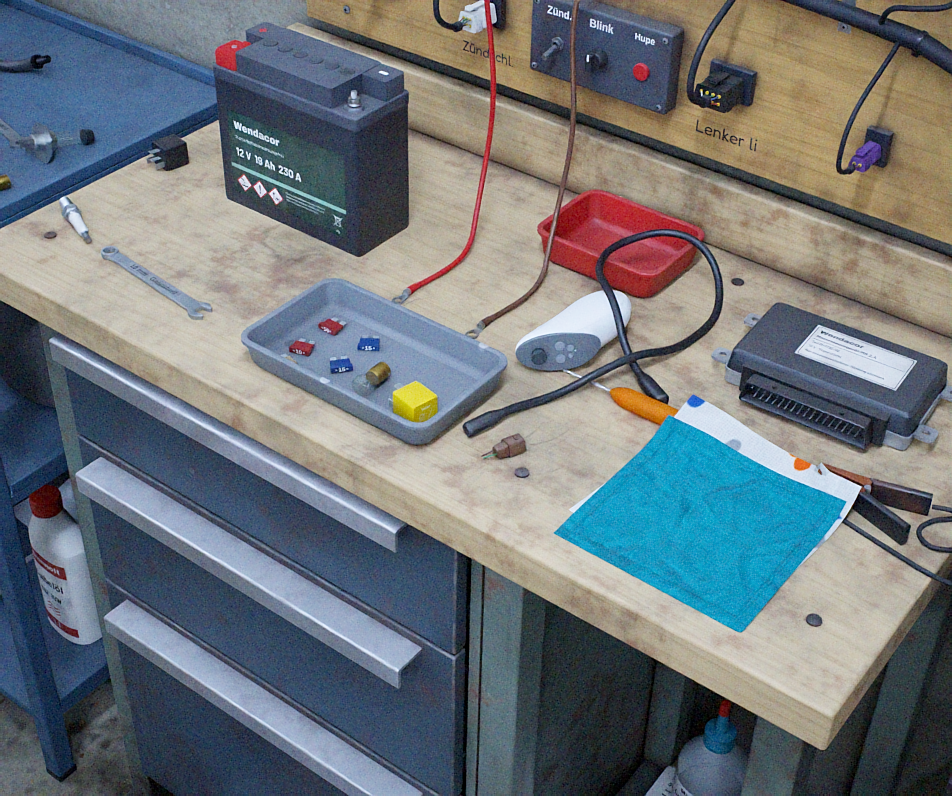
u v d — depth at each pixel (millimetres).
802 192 1368
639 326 1308
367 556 1267
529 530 1092
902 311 1321
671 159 1412
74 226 1405
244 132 1398
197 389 1243
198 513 1414
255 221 1434
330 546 1296
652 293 1337
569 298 1340
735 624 1019
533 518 1103
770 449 1154
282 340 1269
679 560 1068
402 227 1423
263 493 1322
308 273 1362
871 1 1186
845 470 1129
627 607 1035
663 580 1052
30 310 1354
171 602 1544
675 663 1032
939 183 1229
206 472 1366
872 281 1325
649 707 1898
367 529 1185
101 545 1580
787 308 1273
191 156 1535
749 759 1113
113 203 1455
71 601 1925
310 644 1405
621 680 1616
